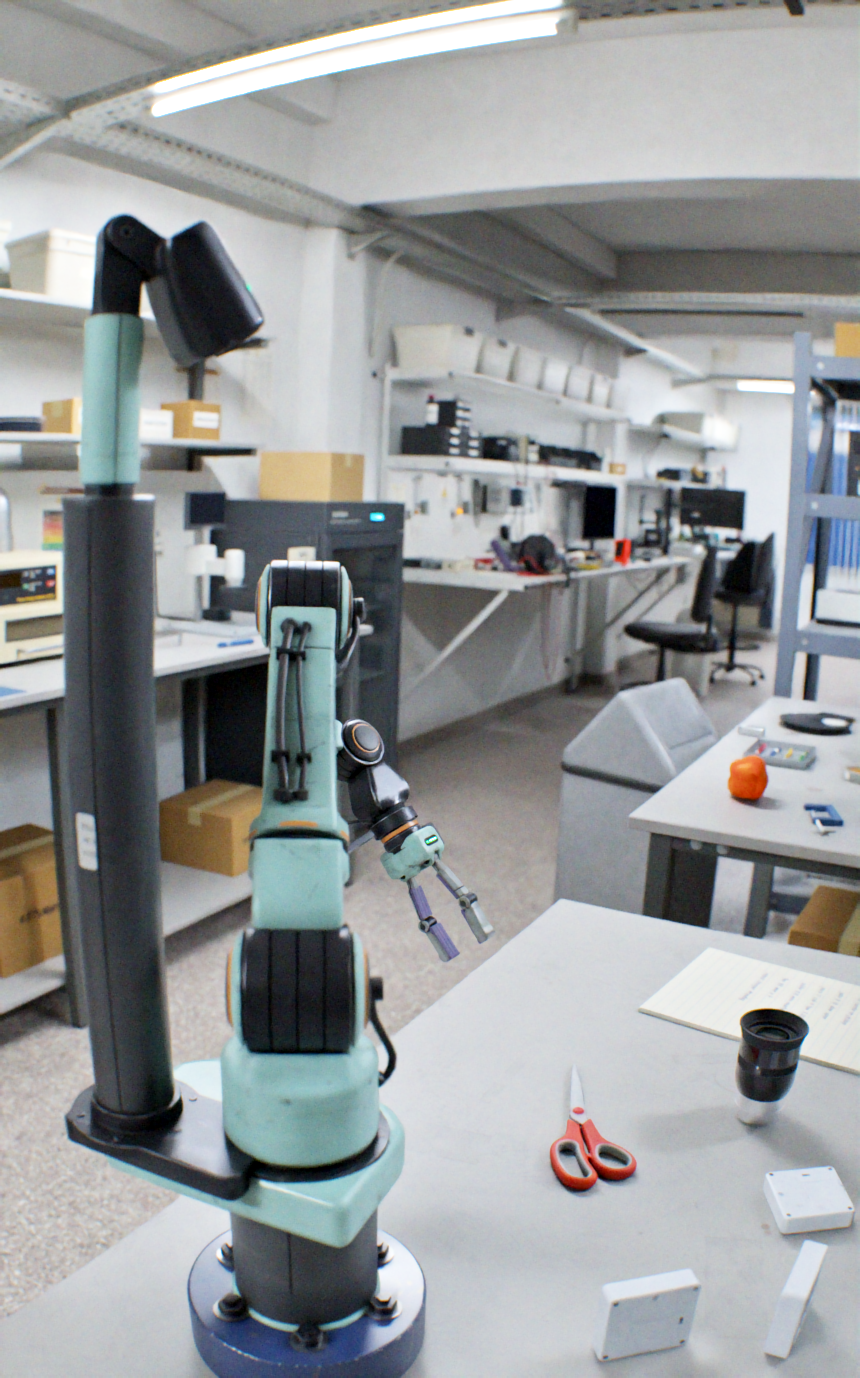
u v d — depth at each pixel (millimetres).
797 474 2663
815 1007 1168
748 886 3695
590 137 3416
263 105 3669
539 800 4700
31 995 2392
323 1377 579
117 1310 659
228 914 3307
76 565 534
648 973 1280
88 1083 2261
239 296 529
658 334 6874
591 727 2848
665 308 5288
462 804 4602
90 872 568
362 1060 611
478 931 936
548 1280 726
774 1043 908
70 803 570
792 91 3035
